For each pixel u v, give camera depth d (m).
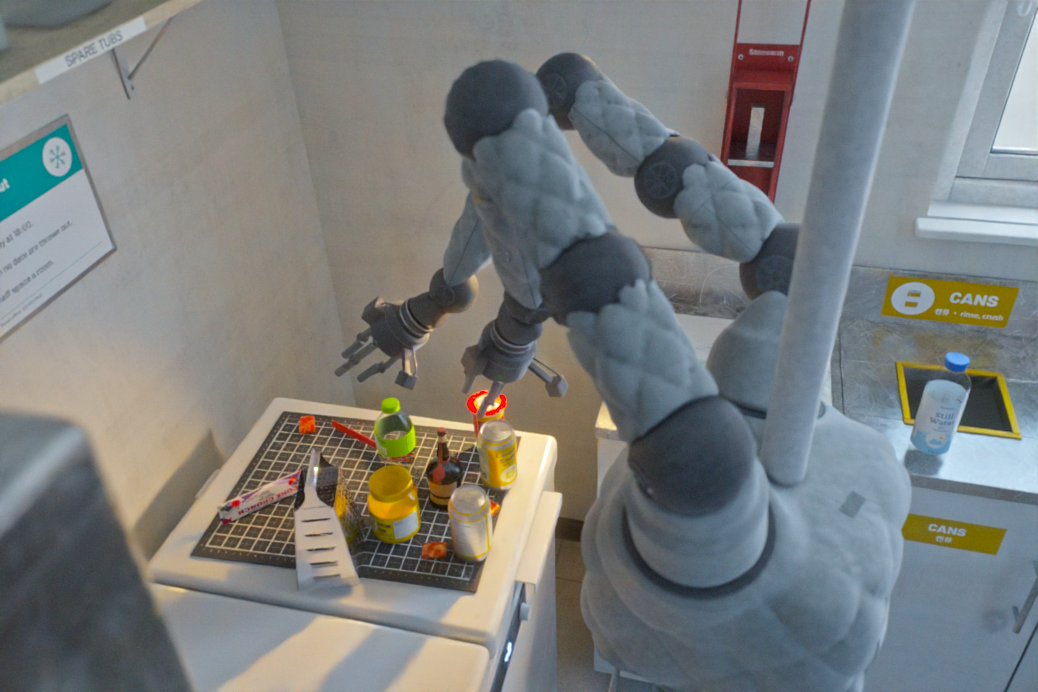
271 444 1.658
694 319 1.953
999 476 1.552
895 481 1.047
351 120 1.970
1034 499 1.529
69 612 0.395
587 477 2.449
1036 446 1.609
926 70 1.627
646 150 1.111
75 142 1.347
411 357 2.346
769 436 0.992
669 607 0.945
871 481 1.031
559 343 2.195
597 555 1.033
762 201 1.081
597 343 0.802
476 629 1.324
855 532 0.970
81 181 1.367
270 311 1.974
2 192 1.229
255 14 1.786
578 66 1.146
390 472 1.432
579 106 1.140
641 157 1.113
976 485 1.541
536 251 0.823
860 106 0.750
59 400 1.388
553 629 1.945
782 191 1.823
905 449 1.609
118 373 1.511
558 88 1.143
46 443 0.377
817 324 0.881
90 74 1.370
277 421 1.711
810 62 1.665
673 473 0.788
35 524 0.368
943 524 1.622
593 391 2.261
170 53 1.545
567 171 0.812
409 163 1.998
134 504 1.599
